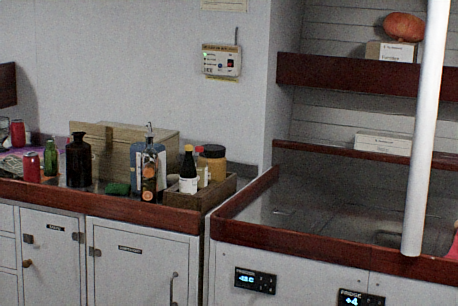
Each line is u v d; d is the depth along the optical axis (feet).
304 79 9.704
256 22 9.370
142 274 8.638
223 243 8.058
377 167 9.615
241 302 8.158
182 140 10.228
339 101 10.470
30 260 9.342
